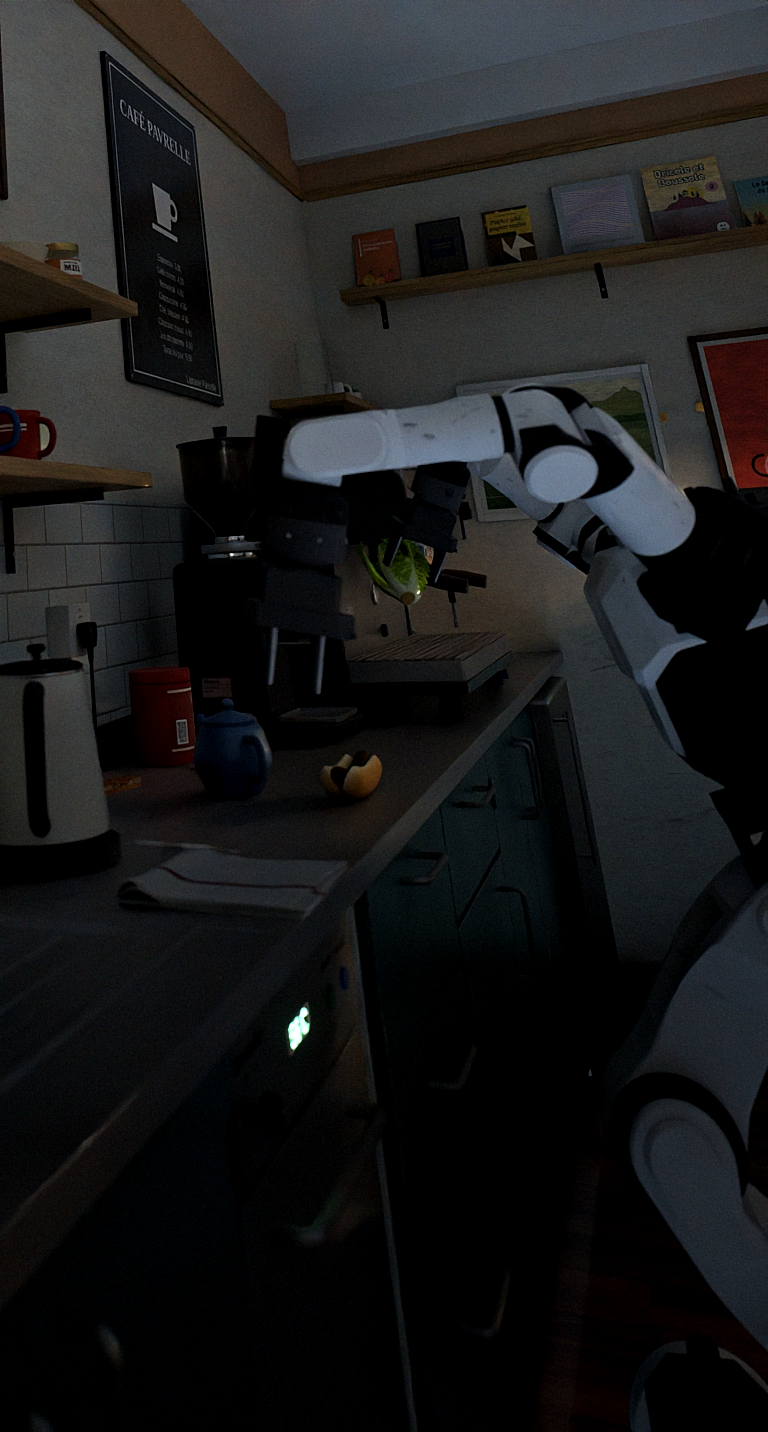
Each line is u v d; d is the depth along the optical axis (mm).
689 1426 1420
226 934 1079
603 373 3791
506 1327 1542
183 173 3176
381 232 4233
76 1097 765
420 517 2067
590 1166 2401
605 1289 2006
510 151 4133
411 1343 1244
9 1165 682
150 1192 796
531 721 2877
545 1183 1941
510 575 3767
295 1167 1076
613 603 1509
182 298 2966
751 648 1436
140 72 3069
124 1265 749
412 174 4248
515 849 2319
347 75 4167
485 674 2506
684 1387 1459
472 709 2461
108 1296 726
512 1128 1806
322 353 4235
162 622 2464
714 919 1497
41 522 2080
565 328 3895
